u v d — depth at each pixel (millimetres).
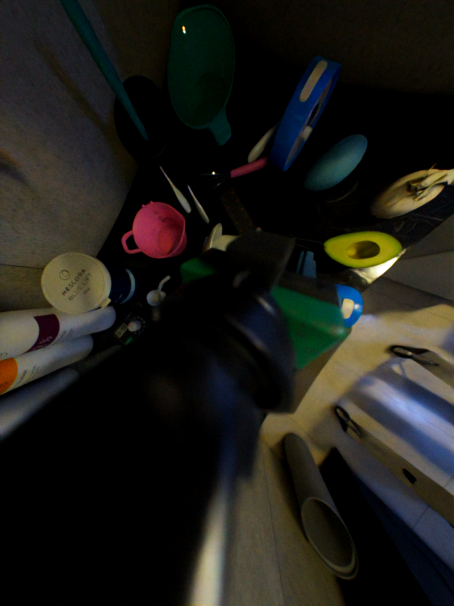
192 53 317
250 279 54
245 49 311
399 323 1043
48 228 303
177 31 303
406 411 1051
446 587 884
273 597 764
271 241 58
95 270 283
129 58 299
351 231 300
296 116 245
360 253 280
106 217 357
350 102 280
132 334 374
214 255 83
